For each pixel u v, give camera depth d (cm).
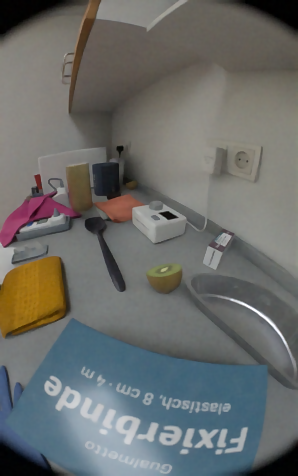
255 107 18.1
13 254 25.8
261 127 19.4
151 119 49.1
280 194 21.6
